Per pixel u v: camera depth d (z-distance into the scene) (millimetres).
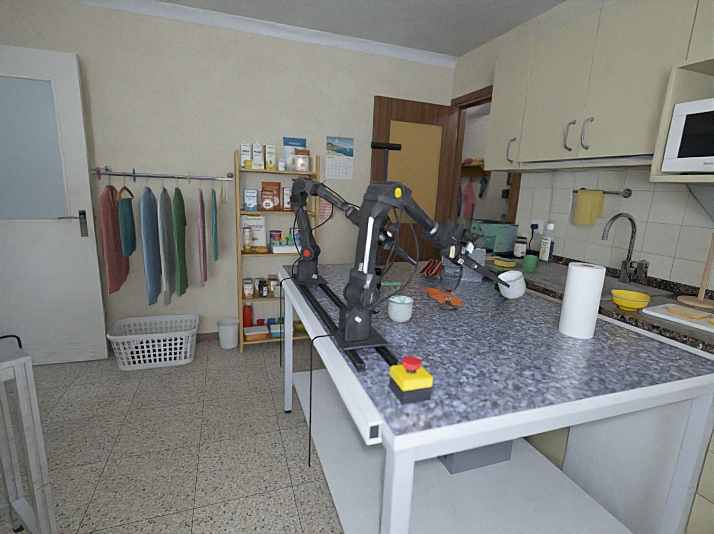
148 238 2385
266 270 3126
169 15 2525
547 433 1722
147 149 2657
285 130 2941
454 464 1428
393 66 3118
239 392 2349
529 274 1962
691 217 1656
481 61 2957
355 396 791
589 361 1003
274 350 2959
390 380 814
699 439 1039
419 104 3104
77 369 2538
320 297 1467
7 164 2293
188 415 2097
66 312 2547
